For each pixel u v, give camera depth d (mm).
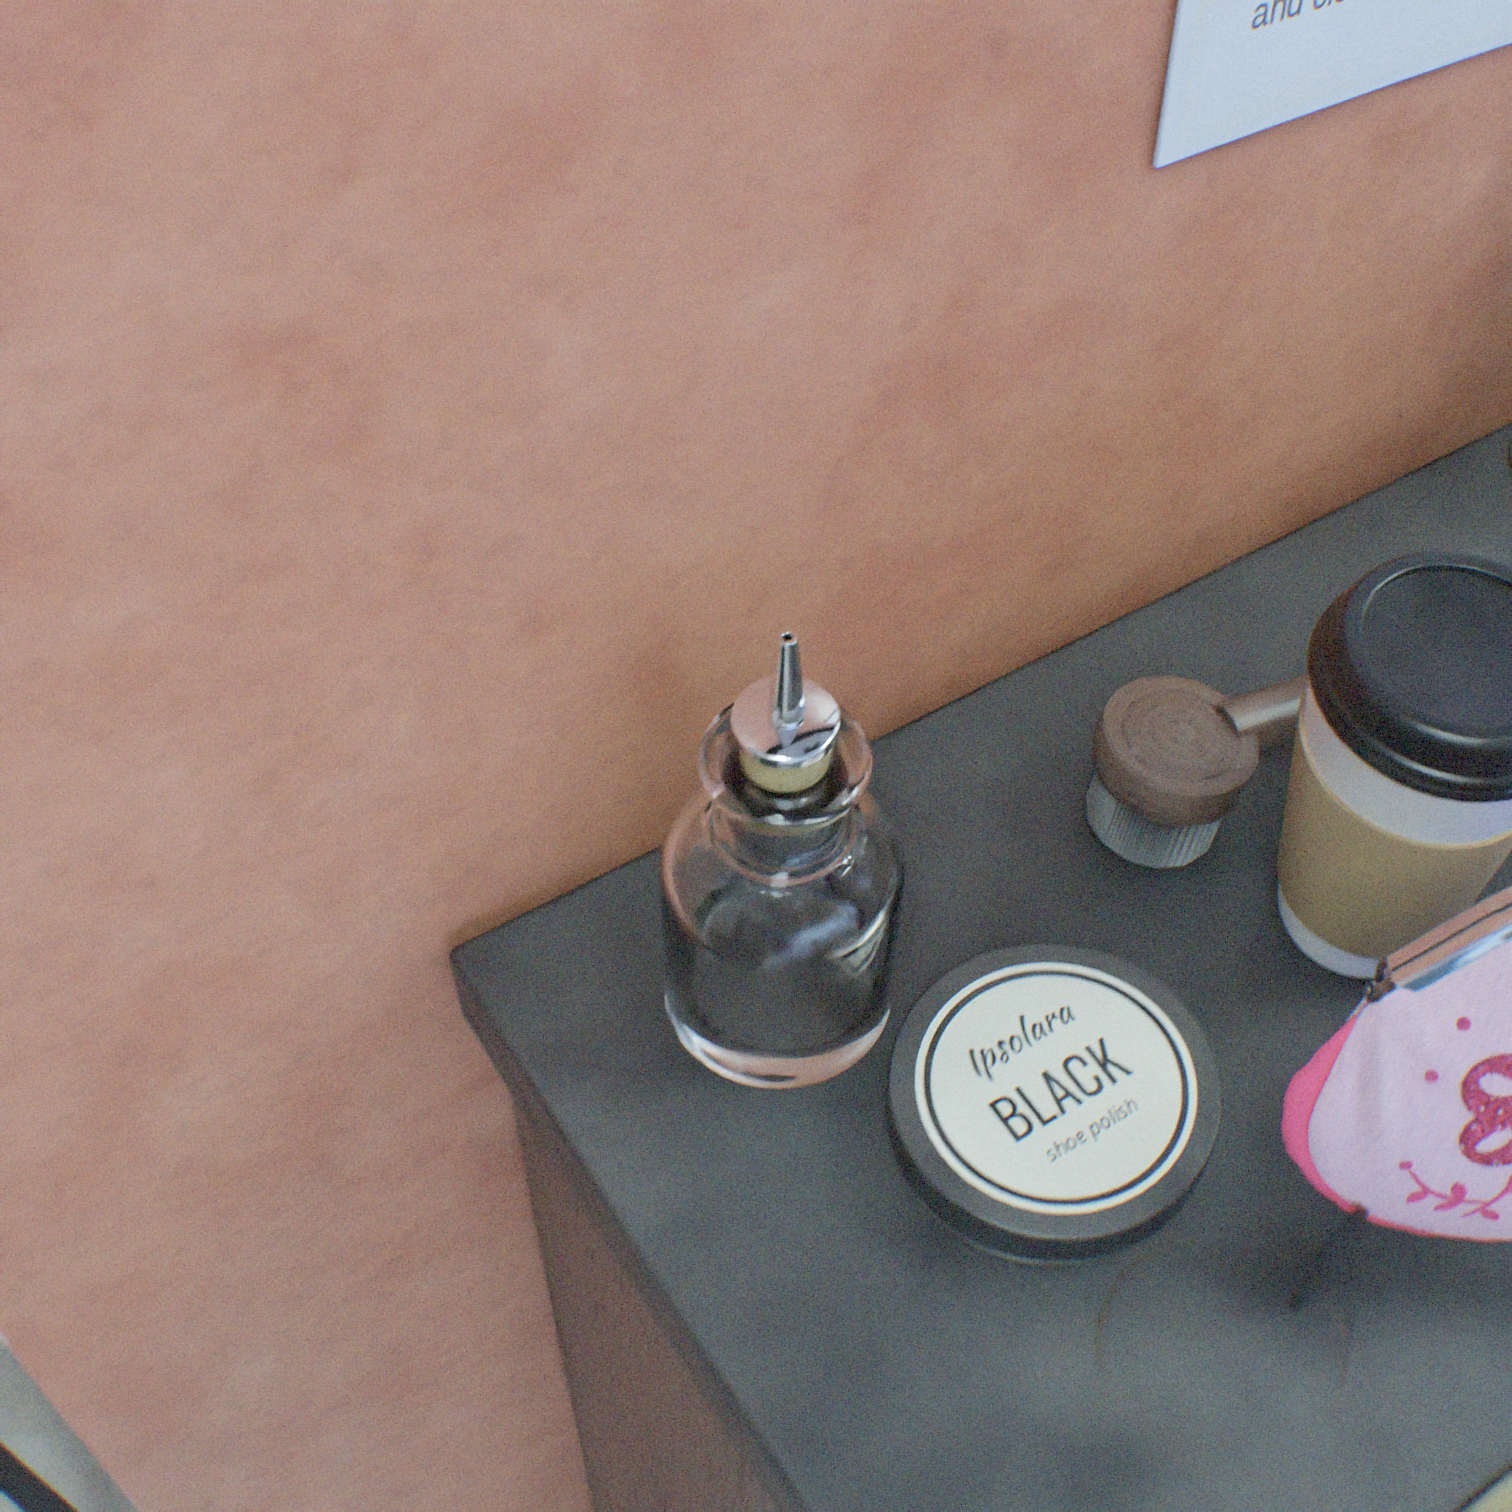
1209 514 592
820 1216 479
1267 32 449
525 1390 768
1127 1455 442
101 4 299
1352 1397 449
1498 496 626
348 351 377
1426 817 447
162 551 385
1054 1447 444
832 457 478
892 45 397
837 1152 489
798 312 437
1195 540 598
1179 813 514
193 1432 646
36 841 420
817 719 429
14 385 340
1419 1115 418
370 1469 744
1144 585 599
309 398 380
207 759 433
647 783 530
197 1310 592
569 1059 504
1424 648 448
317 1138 561
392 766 469
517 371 405
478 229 374
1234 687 577
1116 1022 488
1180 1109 474
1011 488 527
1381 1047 414
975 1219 459
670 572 475
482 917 531
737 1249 473
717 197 401
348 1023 531
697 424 445
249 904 474
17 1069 468
